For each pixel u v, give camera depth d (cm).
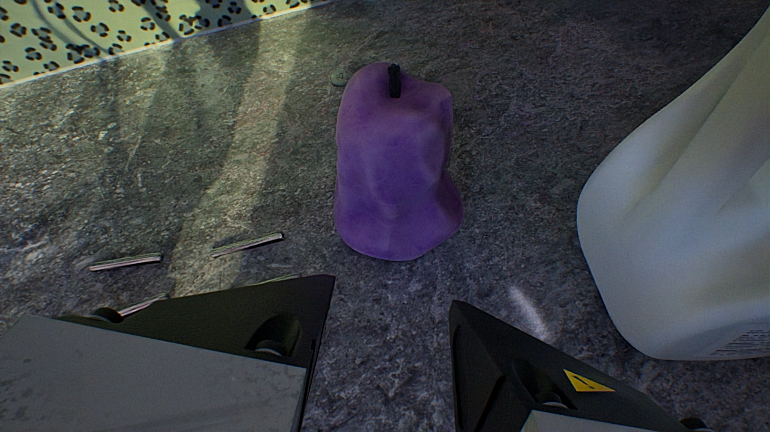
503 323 12.0
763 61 14.9
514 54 43.0
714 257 22.0
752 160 17.2
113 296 32.0
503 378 8.6
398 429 26.2
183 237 34.3
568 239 32.1
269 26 48.0
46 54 44.5
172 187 37.0
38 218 36.2
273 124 40.1
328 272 31.9
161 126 40.9
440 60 43.2
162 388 5.9
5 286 33.0
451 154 36.9
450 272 31.3
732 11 44.6
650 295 23.3
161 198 36.5
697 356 23.6
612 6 46.1
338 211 30.5
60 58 45.2
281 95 42.0
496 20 46.0
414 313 29.9
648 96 39.0
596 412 7.7
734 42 42.1
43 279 33.1
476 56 43.2
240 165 37.8
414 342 28.9
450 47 44.2
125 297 31.9
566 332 28.5
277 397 6.2
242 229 34.3
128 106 42.7
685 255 22.4
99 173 38.4
